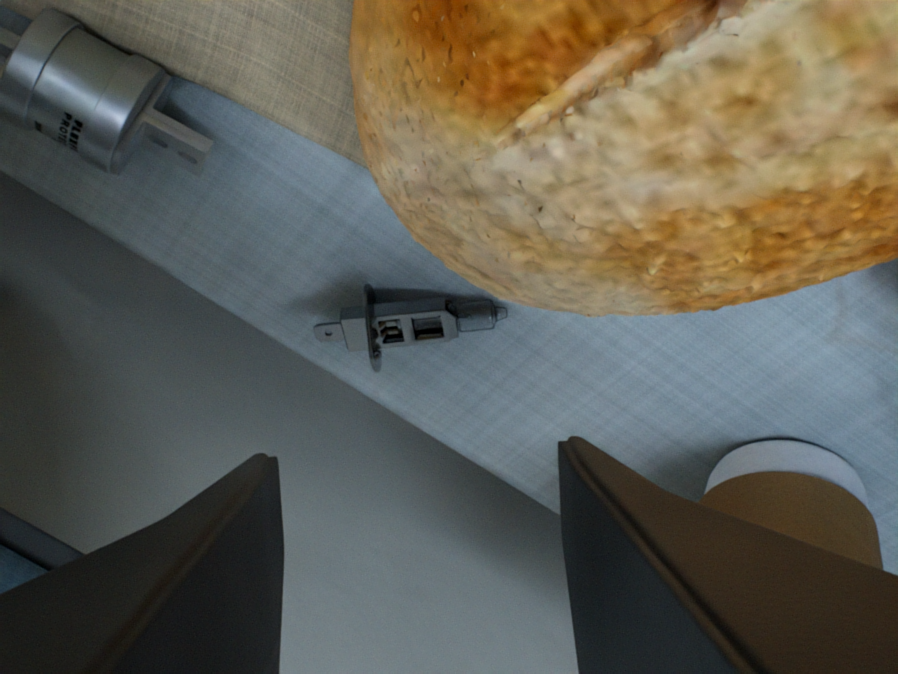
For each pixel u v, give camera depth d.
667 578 0.088
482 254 0.229
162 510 0.371
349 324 0.329
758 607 0.080
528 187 0.203
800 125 0.176
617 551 0.104
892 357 0.312
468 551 0.426
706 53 0.171
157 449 0.381
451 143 0.207
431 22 0.196
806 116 0.175
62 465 0.361
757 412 0.338
